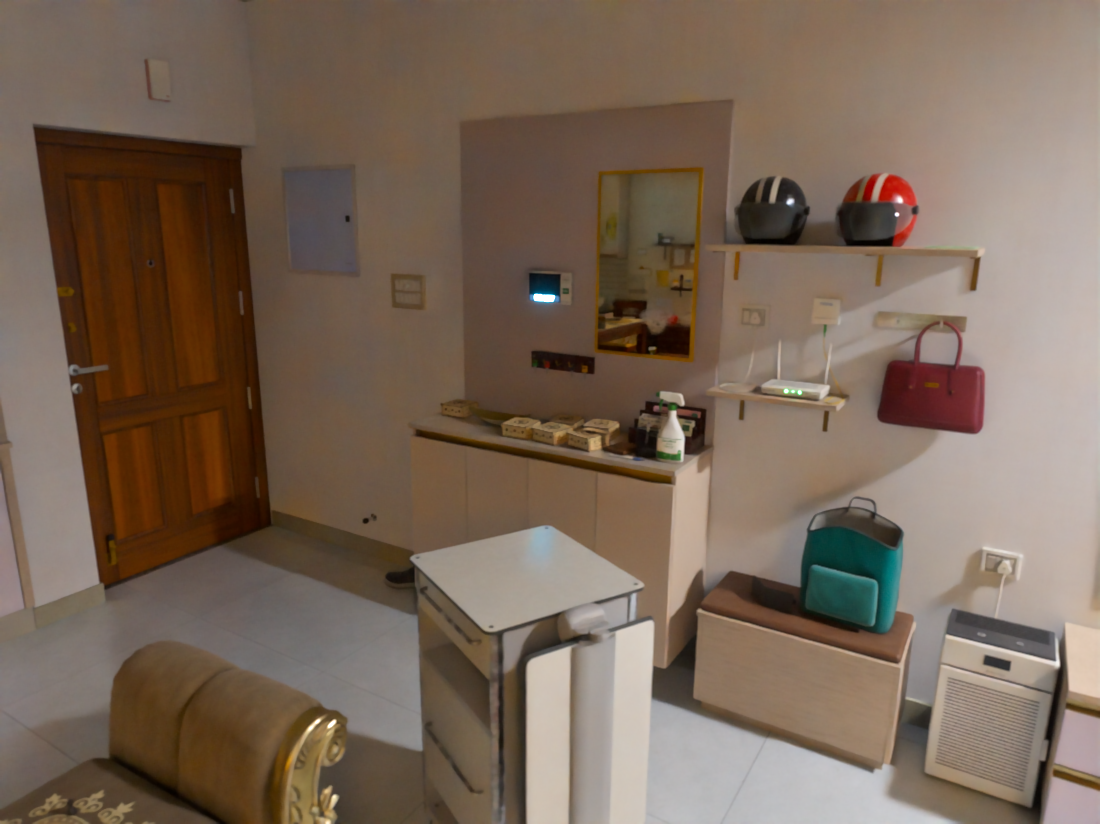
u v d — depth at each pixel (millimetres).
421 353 3620
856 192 2258
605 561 1978
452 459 3144
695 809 2323
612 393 3093
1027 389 2342
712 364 2843
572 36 2897
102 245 3495
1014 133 2230
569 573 1909
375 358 3787
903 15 2317
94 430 3567
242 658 3113
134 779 1751
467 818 1918
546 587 1834
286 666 3059
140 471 3795
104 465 3630
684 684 2956
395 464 3862
